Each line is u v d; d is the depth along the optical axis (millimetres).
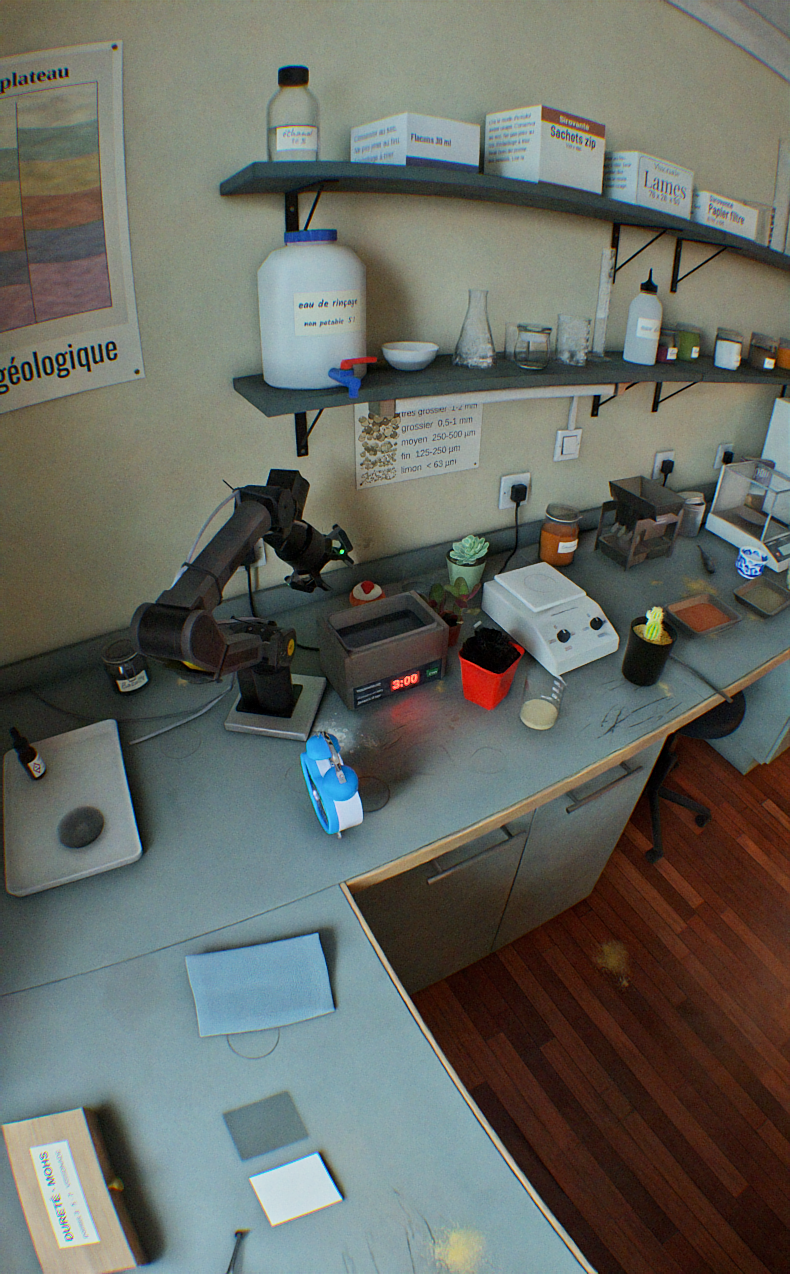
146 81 558
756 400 1667
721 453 1704
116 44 495
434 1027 1310
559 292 1120
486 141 813
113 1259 297
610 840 1312
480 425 1225
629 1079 1160
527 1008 1348
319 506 1153
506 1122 1096
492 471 1315
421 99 754
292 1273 337
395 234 899
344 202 825
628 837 1791
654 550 1413
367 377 896
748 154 1085
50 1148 380
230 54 584
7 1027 510
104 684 1030
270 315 768
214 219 749
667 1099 1101
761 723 1858
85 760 873
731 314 1394
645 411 1445
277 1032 565
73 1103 455
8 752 850
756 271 1344
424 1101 505
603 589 1324
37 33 423
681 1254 750
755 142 1068
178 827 790
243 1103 491
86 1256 291
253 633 891
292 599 1226
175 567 1068
